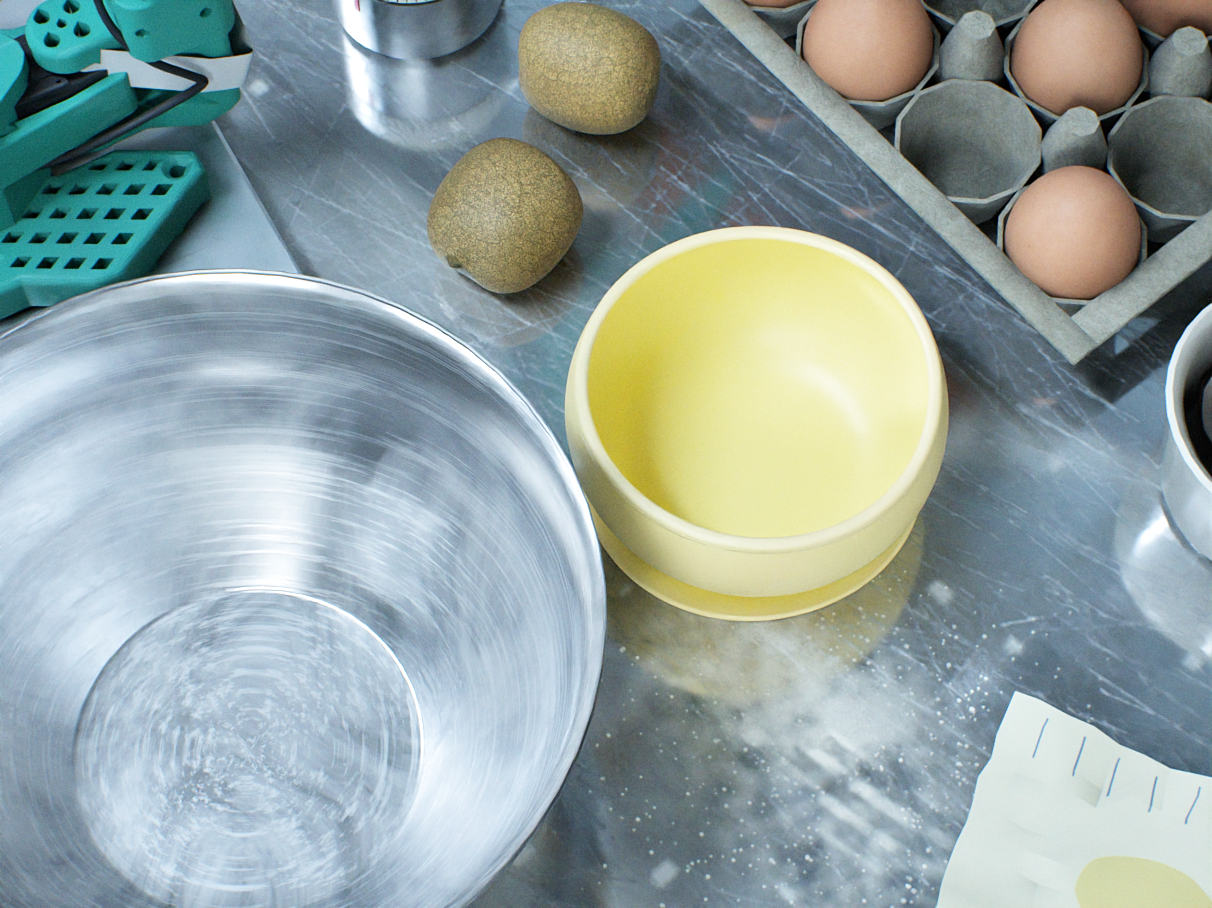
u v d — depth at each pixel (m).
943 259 0.927
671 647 0.863
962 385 0.905
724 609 0.866
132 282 0.804
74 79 0.867
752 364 0.901
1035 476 0.890
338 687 0.855
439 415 0.822
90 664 0.855
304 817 0.836
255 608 0.867
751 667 0.860
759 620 0.865
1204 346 0.864
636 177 0.943
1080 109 0.897
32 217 0.902
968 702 0.854
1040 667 0.859
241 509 0.861
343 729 0.849
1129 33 0.905
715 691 0.856
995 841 0.827
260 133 0.951
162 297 0.808
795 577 0.825
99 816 0.836
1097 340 0.875
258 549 0.866
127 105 0.883
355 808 0.837
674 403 0.895
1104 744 0.839
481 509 0.832
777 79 0.961
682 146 0.948
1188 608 0.868
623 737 0.849
